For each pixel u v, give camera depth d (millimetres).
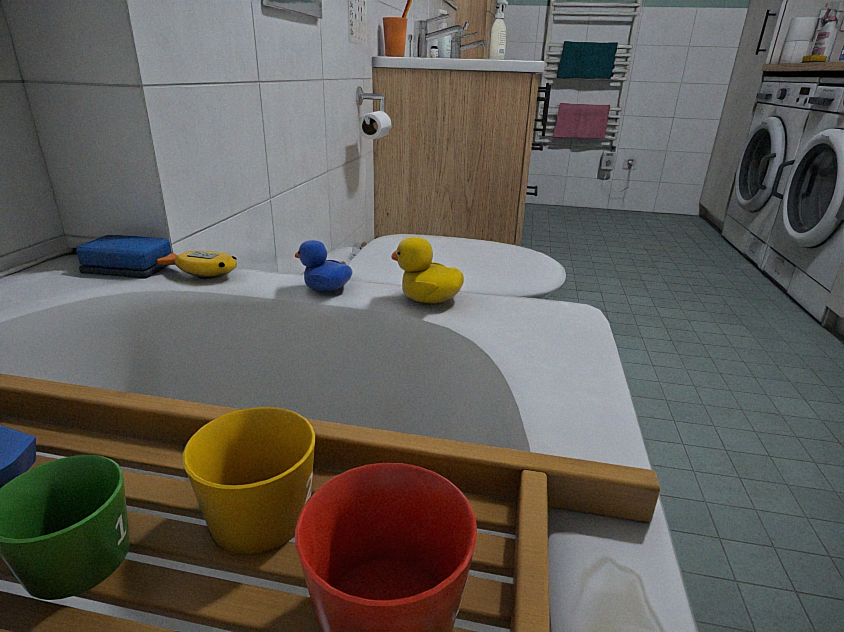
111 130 669
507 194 1574
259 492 265
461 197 1605
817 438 1357
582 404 442
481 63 1438
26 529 276
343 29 1255
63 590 258
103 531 260
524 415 432
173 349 665
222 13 780
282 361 650
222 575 706
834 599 937
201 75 748
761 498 1156
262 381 664
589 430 410
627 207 3579
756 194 2528
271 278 681
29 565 245
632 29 3084
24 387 388
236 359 661
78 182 710
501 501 329
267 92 935
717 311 2078
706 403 1488
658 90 3258
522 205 1580
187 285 654
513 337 550
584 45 3143
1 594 262
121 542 277
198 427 365
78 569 256
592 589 283
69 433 376
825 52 2472
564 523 325
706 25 3075
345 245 1441
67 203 727
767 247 2476
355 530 273
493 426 501
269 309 636
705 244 2913
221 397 681
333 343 630
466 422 561
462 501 247
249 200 915
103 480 291
